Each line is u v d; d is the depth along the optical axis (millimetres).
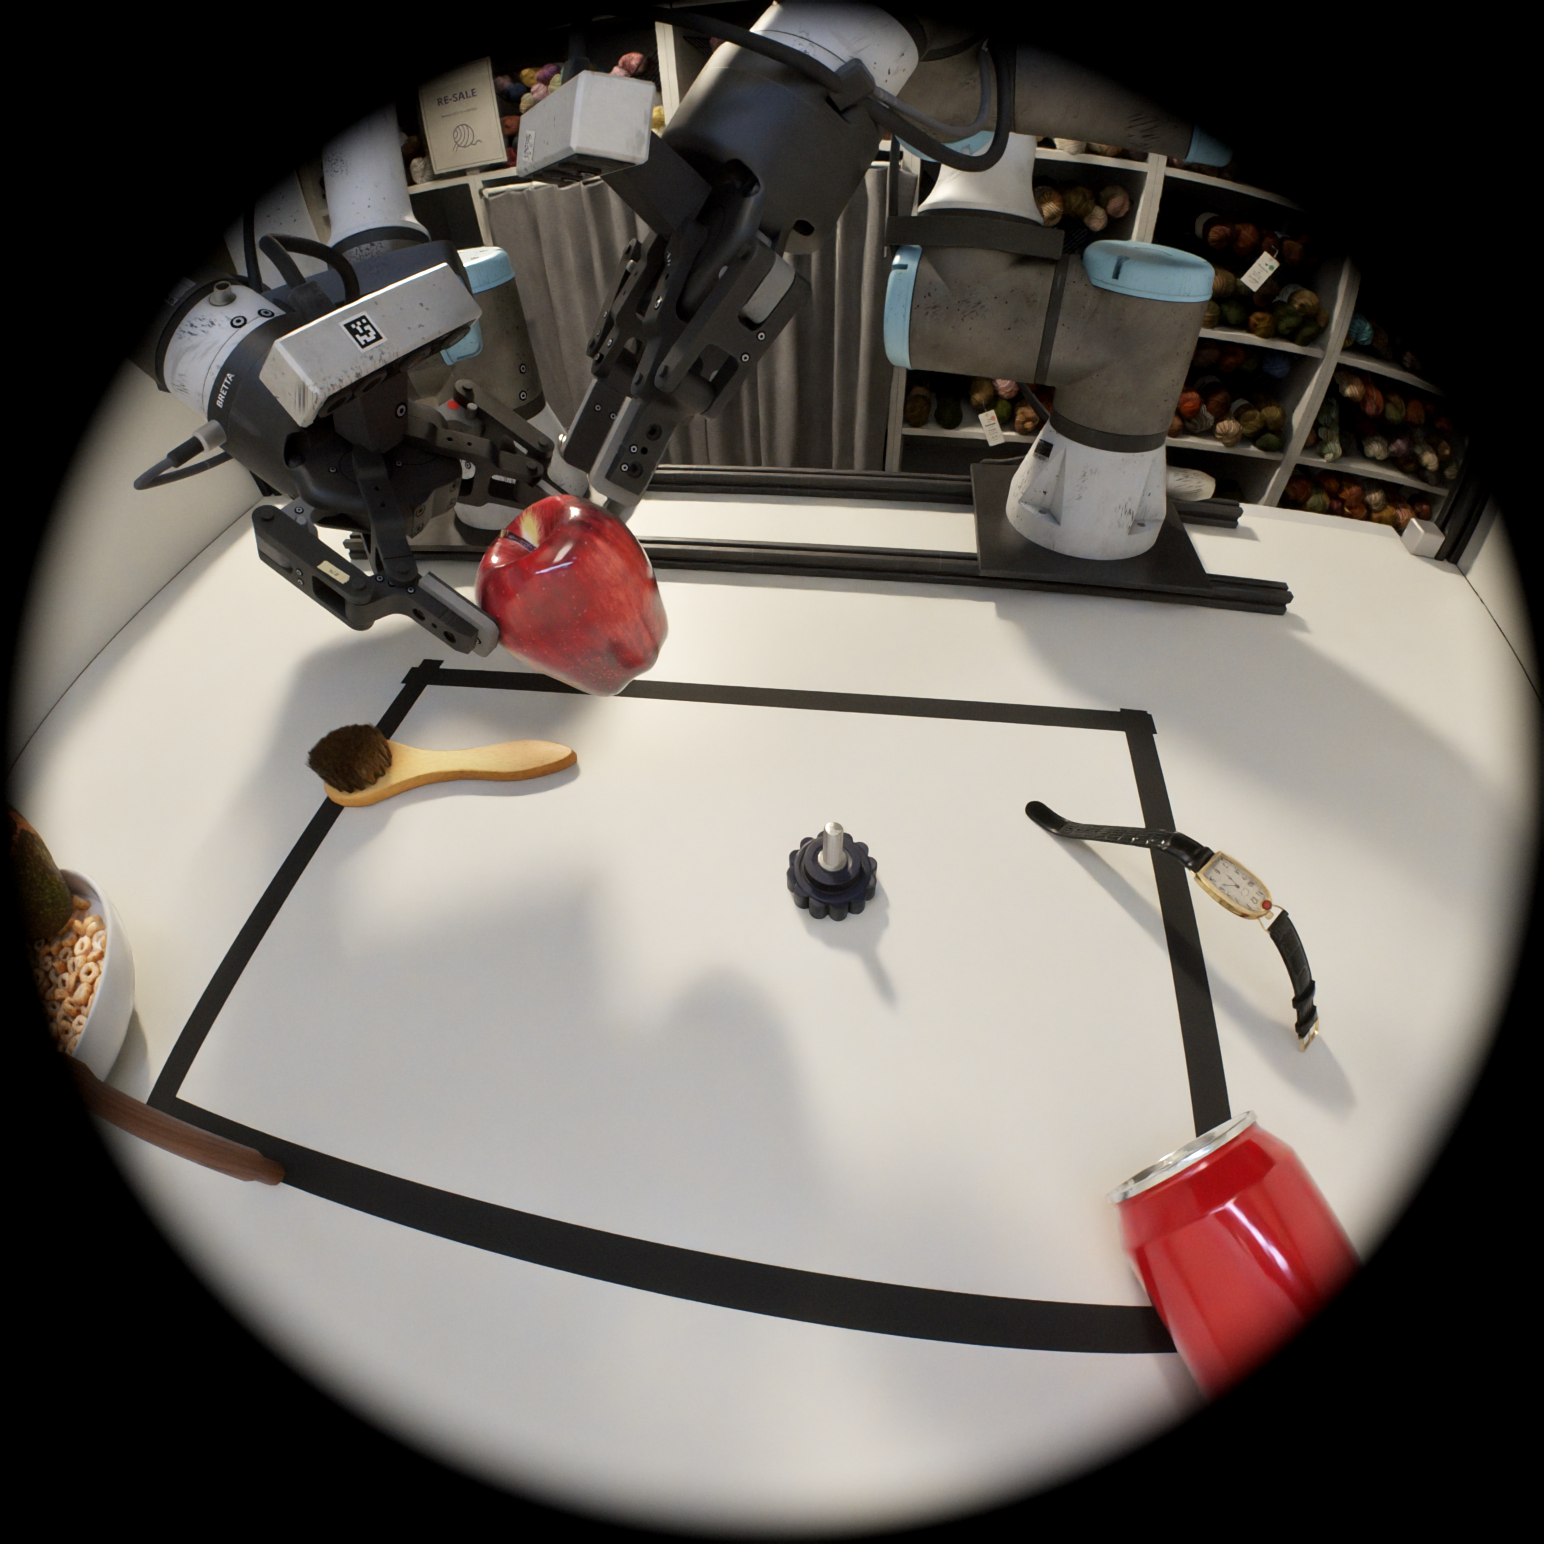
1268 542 570
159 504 600
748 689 471
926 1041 312
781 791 412
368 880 383
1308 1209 192
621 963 344
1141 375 419
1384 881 348
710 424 1845
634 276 256
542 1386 228
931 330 447
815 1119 292
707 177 229
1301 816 380
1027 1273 248
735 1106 297
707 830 395
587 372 1778
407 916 366
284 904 374
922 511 615
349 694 490
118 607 573
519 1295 249
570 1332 241
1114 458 465
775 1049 313
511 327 491
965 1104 293
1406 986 307
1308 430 1551
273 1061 313
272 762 449
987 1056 306
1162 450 472
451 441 292
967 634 499
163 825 416
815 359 1674
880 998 326
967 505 619
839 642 500
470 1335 239
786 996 329
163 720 486
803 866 360
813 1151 284
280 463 257
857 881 352
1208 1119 279
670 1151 286
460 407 317
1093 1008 317
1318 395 1479
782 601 535
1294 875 355
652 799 412
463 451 293
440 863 389
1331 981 314
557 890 374
